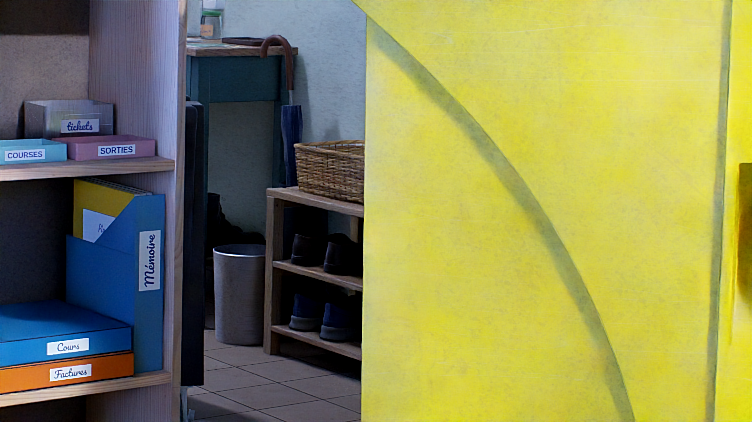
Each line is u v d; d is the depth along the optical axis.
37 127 3.106
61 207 3.241
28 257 3.215
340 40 5.272
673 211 2.264
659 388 2.299
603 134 2.272
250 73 5.353
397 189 2.365
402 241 2.373
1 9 3.118
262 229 5.657
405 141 2.353
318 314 4.986
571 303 2.330
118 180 3.177
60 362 2.952
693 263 2.267
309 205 4.857
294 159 5.269
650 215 2.272
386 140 2.359
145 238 3.036
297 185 5.283
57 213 3.238
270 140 5.590
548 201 2.300
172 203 3.039
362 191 4.758
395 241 2.375
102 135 3.145
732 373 2.259
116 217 3.070
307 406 4.523
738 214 2.275
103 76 3.195
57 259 3.251
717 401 2.268
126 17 3.118
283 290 5.279
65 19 3.194
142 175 3.111
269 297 5.035
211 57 5.263
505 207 2.333
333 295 5.013
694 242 2.263
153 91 3.064
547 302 2.337
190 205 3.921
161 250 3.059
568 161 2.287
